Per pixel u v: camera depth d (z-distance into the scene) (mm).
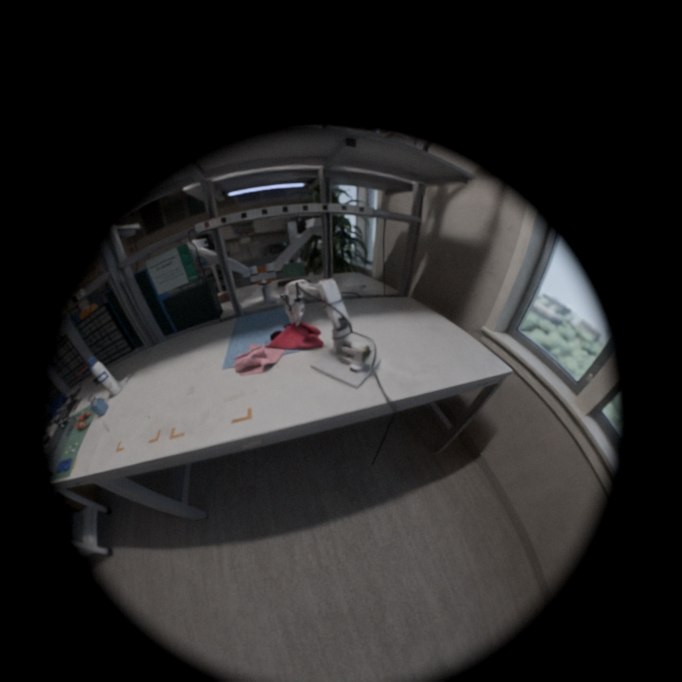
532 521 702
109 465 358
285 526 987
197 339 814
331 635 593
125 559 678
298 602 714
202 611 607
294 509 1053
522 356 689
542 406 643
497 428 971
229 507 1044
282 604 702
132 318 690
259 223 3072
